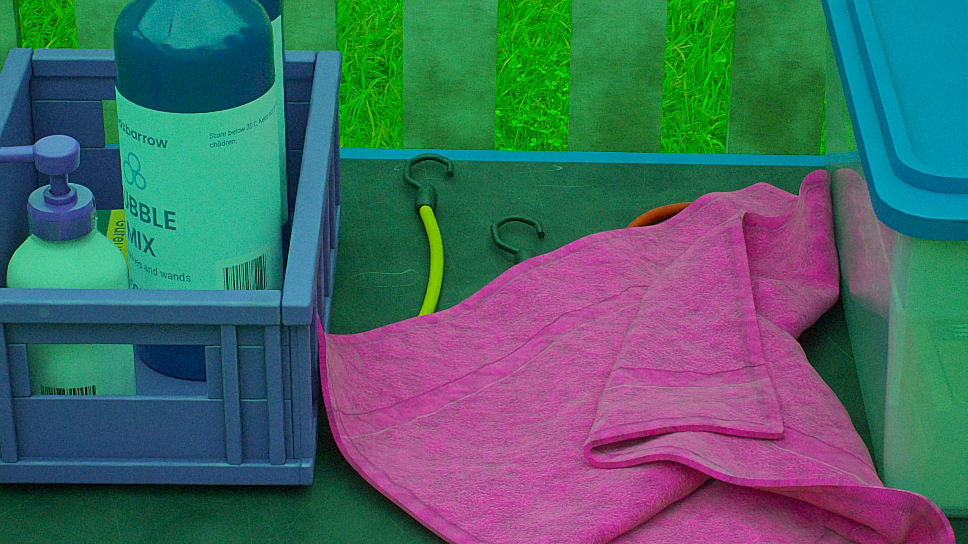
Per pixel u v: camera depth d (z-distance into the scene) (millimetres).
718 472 1234
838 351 1408
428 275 1480
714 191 1576
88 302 1216
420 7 1763
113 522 1258
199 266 1311
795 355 1345
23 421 1260
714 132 2069
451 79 1791
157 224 1304
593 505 1245
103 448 1268
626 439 1289
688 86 2103
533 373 1373
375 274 1481
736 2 1765
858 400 1363
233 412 1250
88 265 1248
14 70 1446
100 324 1231
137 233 1319
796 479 1219
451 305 1449
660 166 1606
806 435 1283
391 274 1481
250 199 1305
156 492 1281
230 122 1275
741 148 1814
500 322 1422
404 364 1372
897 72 1289
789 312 1390
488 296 1440
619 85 1791
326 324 1388
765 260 1472
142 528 1254
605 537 1229
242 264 1319
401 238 1519
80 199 1246
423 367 1374
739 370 1339
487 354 1395
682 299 1398
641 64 1782
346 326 1428
